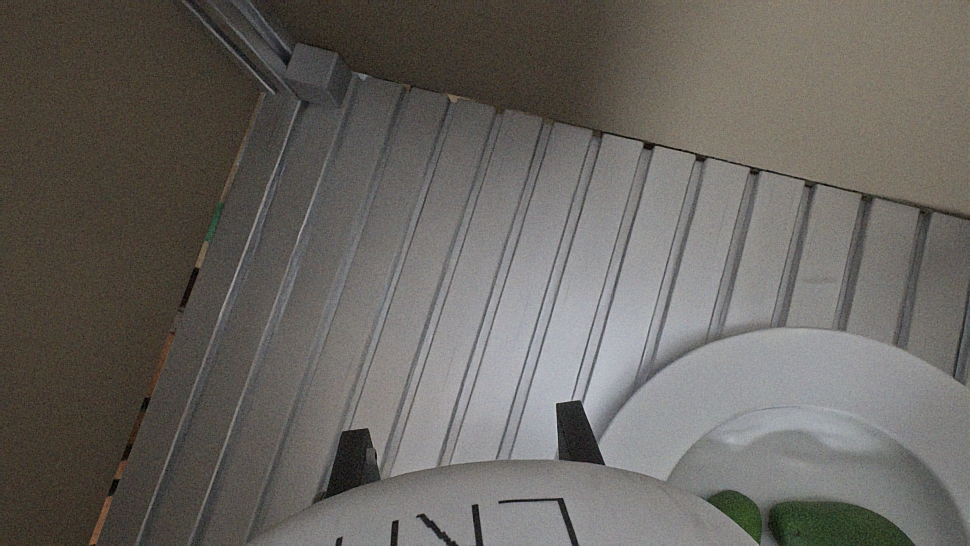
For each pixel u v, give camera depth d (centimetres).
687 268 43.7
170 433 45.9
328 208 47.7
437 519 5.1
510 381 43.7
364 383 44.9
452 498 5.4
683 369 36.4
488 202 46.3
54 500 40.4
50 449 38.8
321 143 48.8
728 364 36.3
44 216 33.7
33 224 33.1
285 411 45.2
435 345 44.8
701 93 36.7
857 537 34.0
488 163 46.9
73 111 33.6
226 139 47.4
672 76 35.8
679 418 36.4
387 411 44.3
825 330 35.8
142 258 42.1
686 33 31.4
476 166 47.0
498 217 46.0
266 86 48.5
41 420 37.4
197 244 47.6
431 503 5.3
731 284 43.5
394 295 45.8
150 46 37.6
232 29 39.3
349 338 45.6
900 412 35.1
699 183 45.0
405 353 45.0
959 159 35.3
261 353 46.7
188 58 41.0
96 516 45.0
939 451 34.6
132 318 42.8
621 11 31.2
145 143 39.4
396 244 46.5
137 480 45.5
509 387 43.7
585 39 34.7
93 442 42.5
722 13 29.1
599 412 42.7
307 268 47.0
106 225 38.1
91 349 39.8
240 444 45.1
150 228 42.0
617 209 45.1
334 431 44.5
